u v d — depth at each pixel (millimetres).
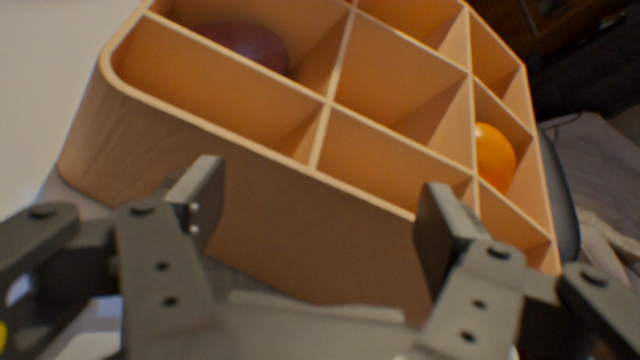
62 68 220
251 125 198
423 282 203
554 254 218
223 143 150
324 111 176
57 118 208
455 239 102
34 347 81
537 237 223
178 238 75
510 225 219
